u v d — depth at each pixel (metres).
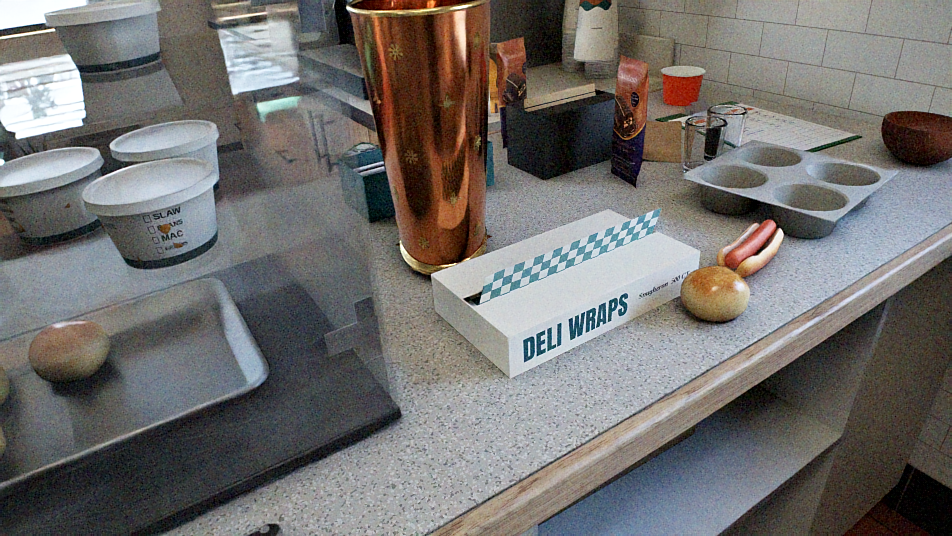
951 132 1.001
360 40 0.651
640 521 0.883
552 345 0.617
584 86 1.092
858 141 1.116
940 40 1.070
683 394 0.566
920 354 1.069
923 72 1.111
